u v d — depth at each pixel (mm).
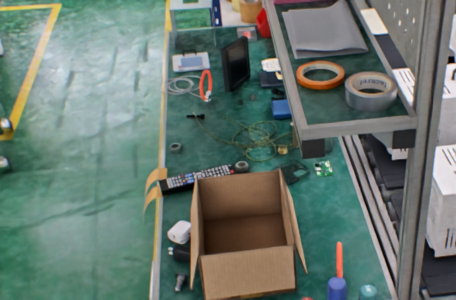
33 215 2796
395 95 1118
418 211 1238
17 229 2728
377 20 2510
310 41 1320
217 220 1580
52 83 3709
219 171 1715
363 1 2972
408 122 1096
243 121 1946
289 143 1848
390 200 1701
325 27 1373
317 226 1566
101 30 4258
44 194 2909
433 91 1077
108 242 2650
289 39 1340
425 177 1174
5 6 4589
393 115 1100
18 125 3365
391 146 1125
